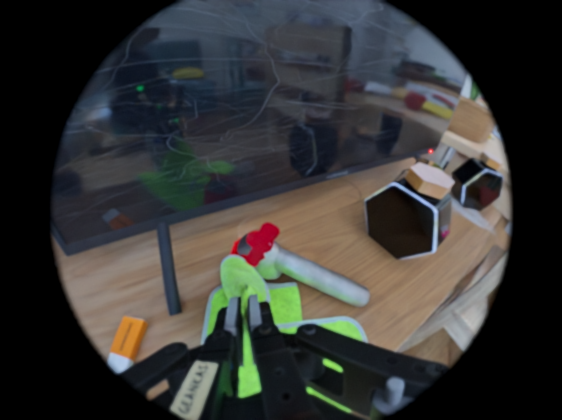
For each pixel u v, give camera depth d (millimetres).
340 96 227
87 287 200
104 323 176
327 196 375
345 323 203
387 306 222
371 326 204
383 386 54
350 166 323
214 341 78
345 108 243
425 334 506
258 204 340
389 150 356
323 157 277
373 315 214
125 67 117
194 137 174
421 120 352
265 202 346
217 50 141
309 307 216
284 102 198
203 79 150
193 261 247
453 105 387
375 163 358
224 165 207
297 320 201
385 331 200
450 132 557
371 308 220
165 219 210
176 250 256
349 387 62
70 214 151
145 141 155
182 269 237
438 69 286
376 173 461
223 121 179
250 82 169
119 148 147
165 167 177
